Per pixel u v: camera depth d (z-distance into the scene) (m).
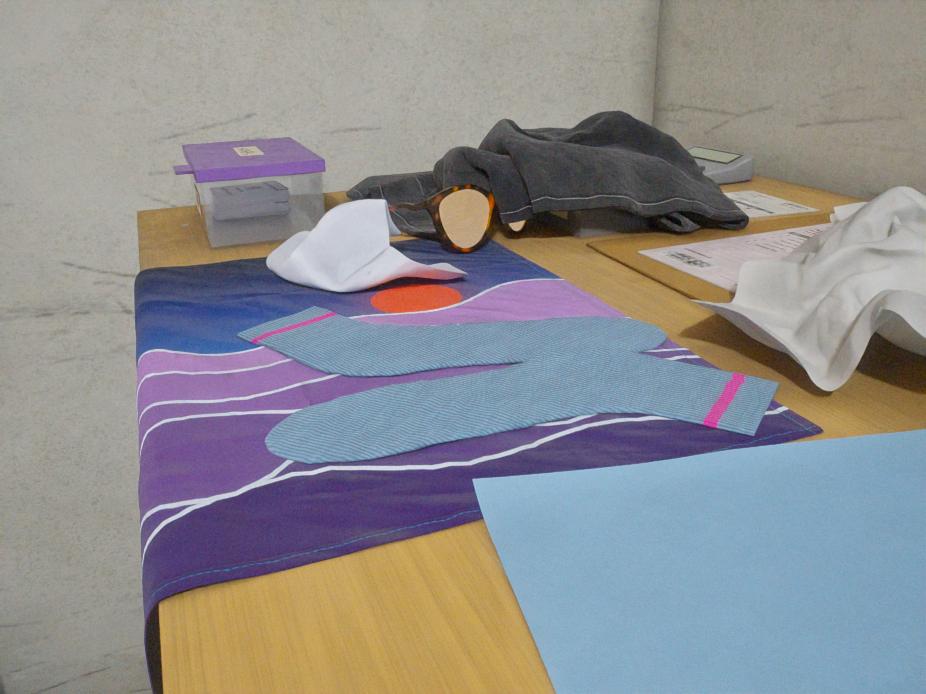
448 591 0.267
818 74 0.860
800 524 0.296
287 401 0.403
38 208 0.899
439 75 1.015
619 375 0.416
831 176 0.866
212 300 0.556
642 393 0.396
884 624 0.247
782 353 0.448
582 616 0.253
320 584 0.272
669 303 0.530
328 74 0.965
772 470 0.331
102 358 0.983
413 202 0.760
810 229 0.683
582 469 0.336
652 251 0.630
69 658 1.108
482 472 0.336
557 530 0.296
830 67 0.844
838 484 0.321
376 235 0.587
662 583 0.266
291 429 0.368
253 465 0.345
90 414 1.001
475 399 0.390
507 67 1.045
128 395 1.011
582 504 0.311
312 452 0.348
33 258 0.915
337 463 0.344
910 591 0.261
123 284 0.962
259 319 0.517
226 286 0.586
